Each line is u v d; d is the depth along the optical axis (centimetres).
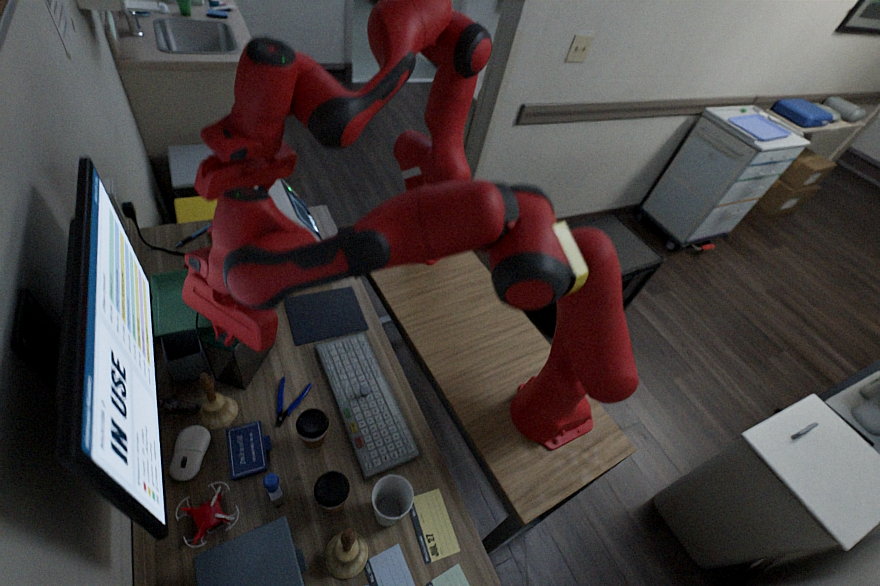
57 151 81.9
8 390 48.3
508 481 98.4
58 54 97.2
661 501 173.3
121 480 47.7
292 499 86.9
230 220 66.2
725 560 152.5
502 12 179.6
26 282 58.1
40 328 57.2
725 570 165.7
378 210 60.8
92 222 59.1
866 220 391.4
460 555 85.4
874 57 309.4
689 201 282.4
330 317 118.5
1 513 42.3
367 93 74.1
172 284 116.6
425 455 97.7
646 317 253.5
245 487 86.9
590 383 78.6
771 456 130.4
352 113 71.6
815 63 283.9
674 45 219.5
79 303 48.6
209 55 186.6
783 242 339.2
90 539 59.0
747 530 141.5
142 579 69.8
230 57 188.8
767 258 319.6
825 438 138.5
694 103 258.6
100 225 62.5
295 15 336.9
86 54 124.5
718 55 238.8
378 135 340.6
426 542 85.7
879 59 314.3
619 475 184.1
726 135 254.1
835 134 375.9
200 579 67.6
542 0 169.6
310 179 286.4
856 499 125.6
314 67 72.2
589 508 172.5
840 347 266.0
